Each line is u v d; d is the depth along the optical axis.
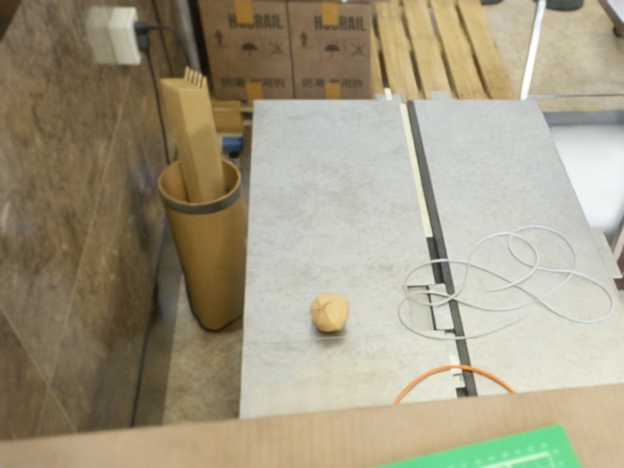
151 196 1.712
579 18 3.384
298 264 1.065
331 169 1.227
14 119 0.966
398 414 0.502
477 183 1.250
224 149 2.327
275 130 1.283
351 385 0.930
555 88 2.921
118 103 1.475
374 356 0.966
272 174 1.199
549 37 3.217
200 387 1.752
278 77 2.348
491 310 1.049
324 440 0.481
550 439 0.500
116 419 1.336
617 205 1.977
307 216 1.139
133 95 1.600
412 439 0.490
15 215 0.951
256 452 0.469
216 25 2.176
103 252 1.317
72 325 1.137
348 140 1.289
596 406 0.528
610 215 1.943
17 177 0.964
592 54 3.157
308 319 0.996
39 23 1.074
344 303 0.968
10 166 0.945
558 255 1.148
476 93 2.595
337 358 0.956
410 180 1.233
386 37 2.793
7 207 0.928
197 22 2.526
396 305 1.033
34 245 1.007
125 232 1.470
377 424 0.495
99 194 1.314
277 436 0.479
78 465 0.448
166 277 1.798
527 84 2.149
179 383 1.752
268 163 1.217
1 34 0.918
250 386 0.910
